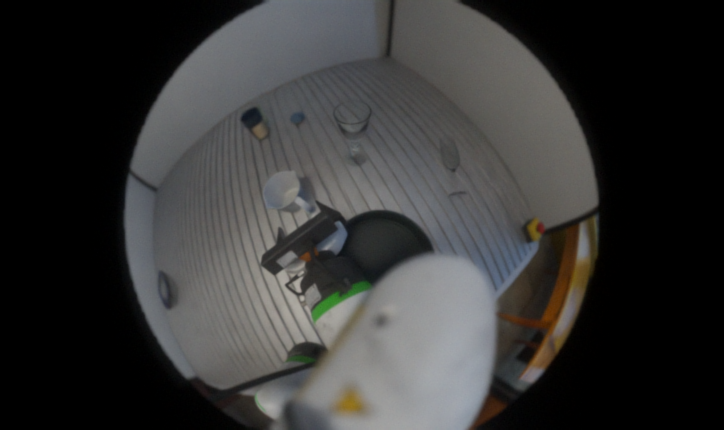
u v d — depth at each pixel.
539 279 1.014
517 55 0.146
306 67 0.631
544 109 0.209
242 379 0.309
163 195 0.520
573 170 0.191
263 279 0.418
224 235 0.453
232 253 0.437
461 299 0.067
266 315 0.390
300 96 0.614
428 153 0.513
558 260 0.996
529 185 0.429
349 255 0.433
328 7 0.301
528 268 1.060
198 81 0.311
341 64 0.753
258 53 0.413
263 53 0.429
